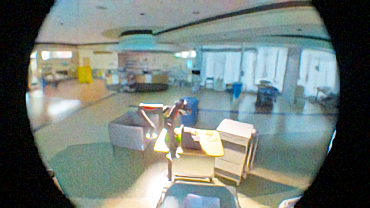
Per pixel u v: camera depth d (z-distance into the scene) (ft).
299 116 15.063
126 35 25.905
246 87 26.809
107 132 11.101
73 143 9.170
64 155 7.779
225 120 7.307
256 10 10.805
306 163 7.431
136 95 23.101
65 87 28.303
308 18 8.529
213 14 14.368
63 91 24.604
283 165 7.560
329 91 18.406
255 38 21.307
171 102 19.703
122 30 22.860
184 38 20.277
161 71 38.563
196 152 4.694
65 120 12.671
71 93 23.276
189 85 29.529
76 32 22.224
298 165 7.387
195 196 3.495
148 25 19.799
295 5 8.459
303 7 8.200
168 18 16.317
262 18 11.290
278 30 12.072
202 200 3.473
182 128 4.821
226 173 6.776
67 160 7.394
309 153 8.356
